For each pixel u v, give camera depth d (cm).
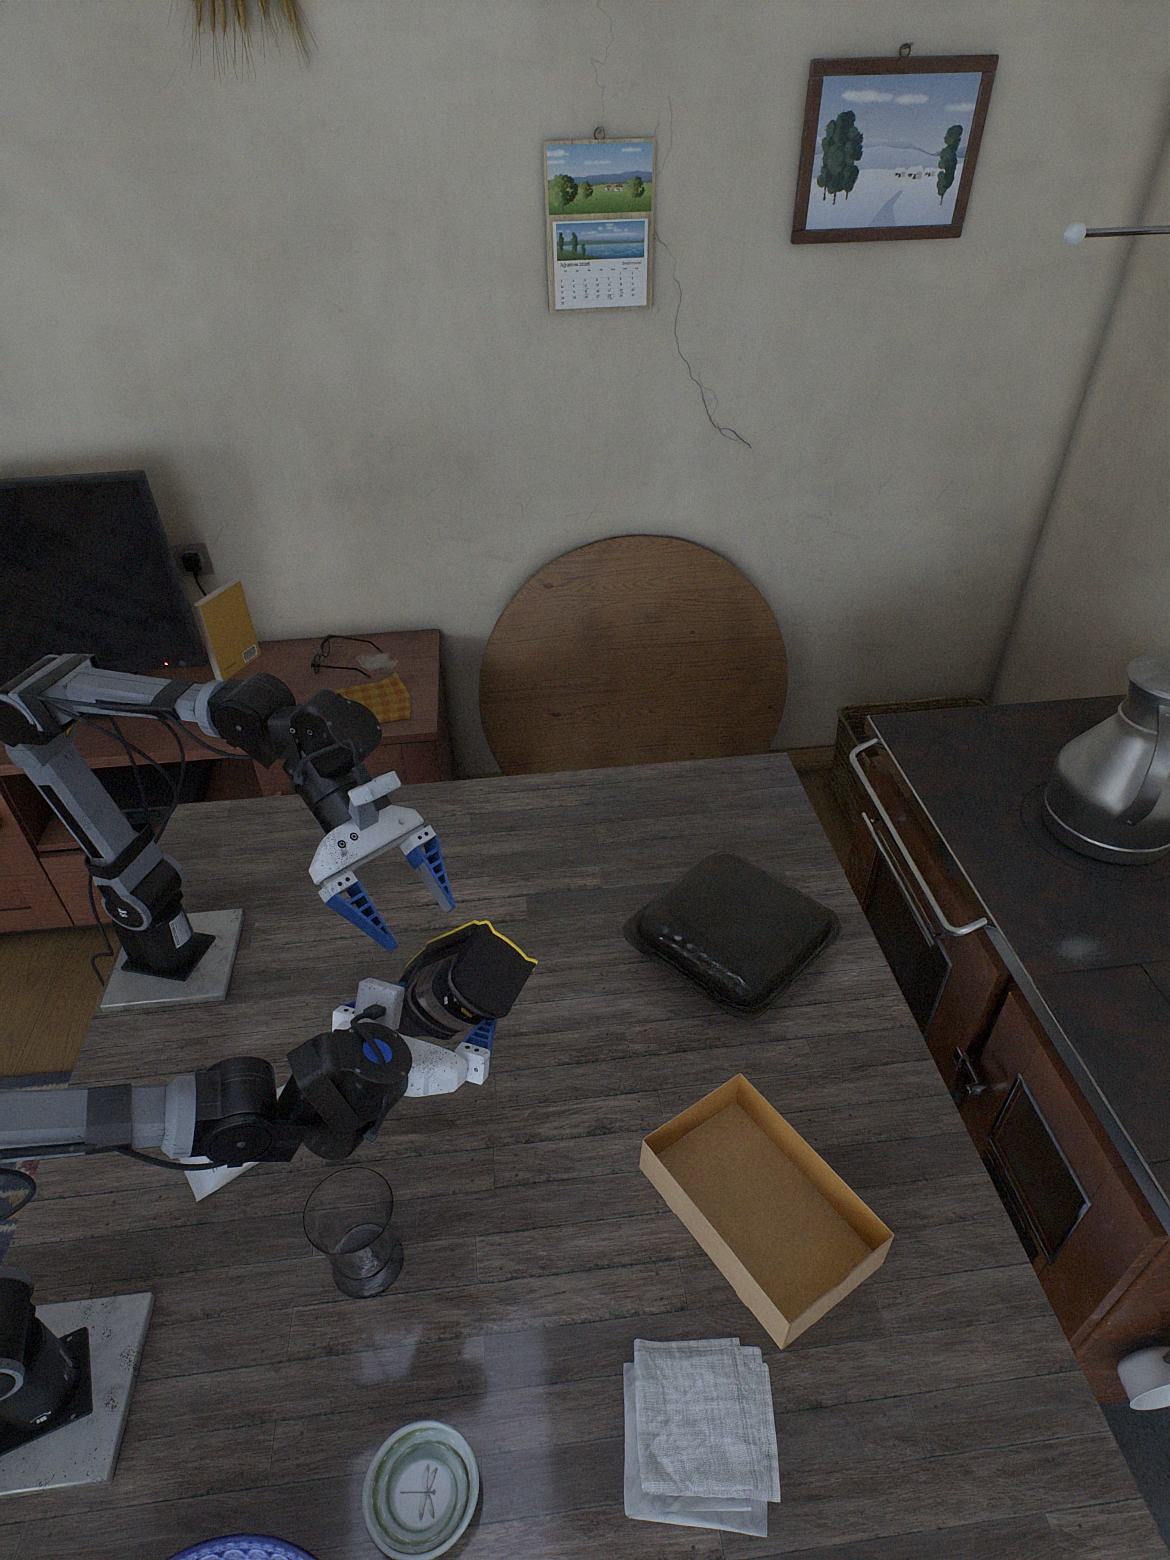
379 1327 87.4
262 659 218.2
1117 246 190.6
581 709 233.4
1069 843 131.5
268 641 224.7
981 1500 76.3
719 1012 115.0
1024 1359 84.3
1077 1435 79.7
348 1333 87.1
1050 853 131.7
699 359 195.4
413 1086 77.9
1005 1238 92.8
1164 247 181.7
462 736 250.2
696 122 169.1
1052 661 230.6
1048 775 145.6
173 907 116.6
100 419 189.6
